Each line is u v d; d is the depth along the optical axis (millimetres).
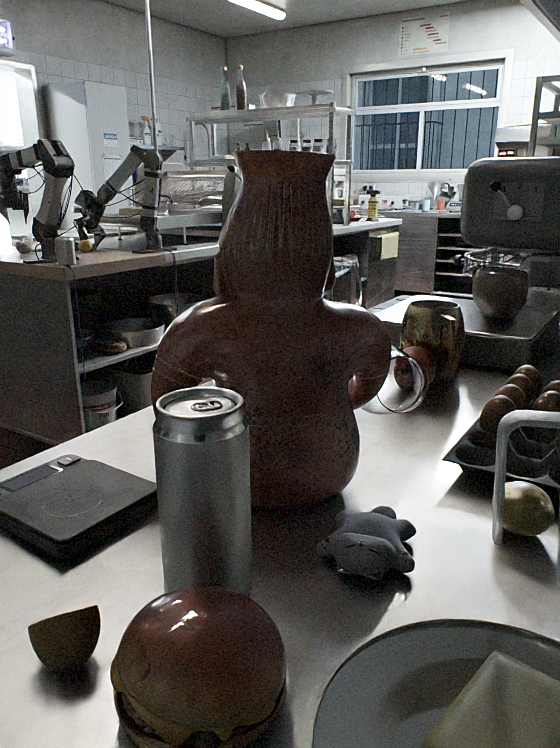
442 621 404
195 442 386
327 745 317
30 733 346
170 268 3215
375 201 4421
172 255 2531
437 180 6109
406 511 576
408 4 5651
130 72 5922
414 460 680
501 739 294
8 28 4743
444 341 900
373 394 642
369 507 583
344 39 6251
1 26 4772
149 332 2656
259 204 500
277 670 335
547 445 664
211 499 400
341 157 6594
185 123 6673
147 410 828
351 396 653
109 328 2816
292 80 6679
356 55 6227
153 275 3296
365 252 4356
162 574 485
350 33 6201
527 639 390
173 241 3061
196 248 2752
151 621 337
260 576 482
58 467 628
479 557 506
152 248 2559
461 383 935
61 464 634
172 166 3356
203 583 419
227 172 3046
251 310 525
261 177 497
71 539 497
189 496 398
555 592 463
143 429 766
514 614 440
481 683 327
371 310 1189
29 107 5165
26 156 2215
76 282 2907
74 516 527
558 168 1372
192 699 307
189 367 529
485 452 654
